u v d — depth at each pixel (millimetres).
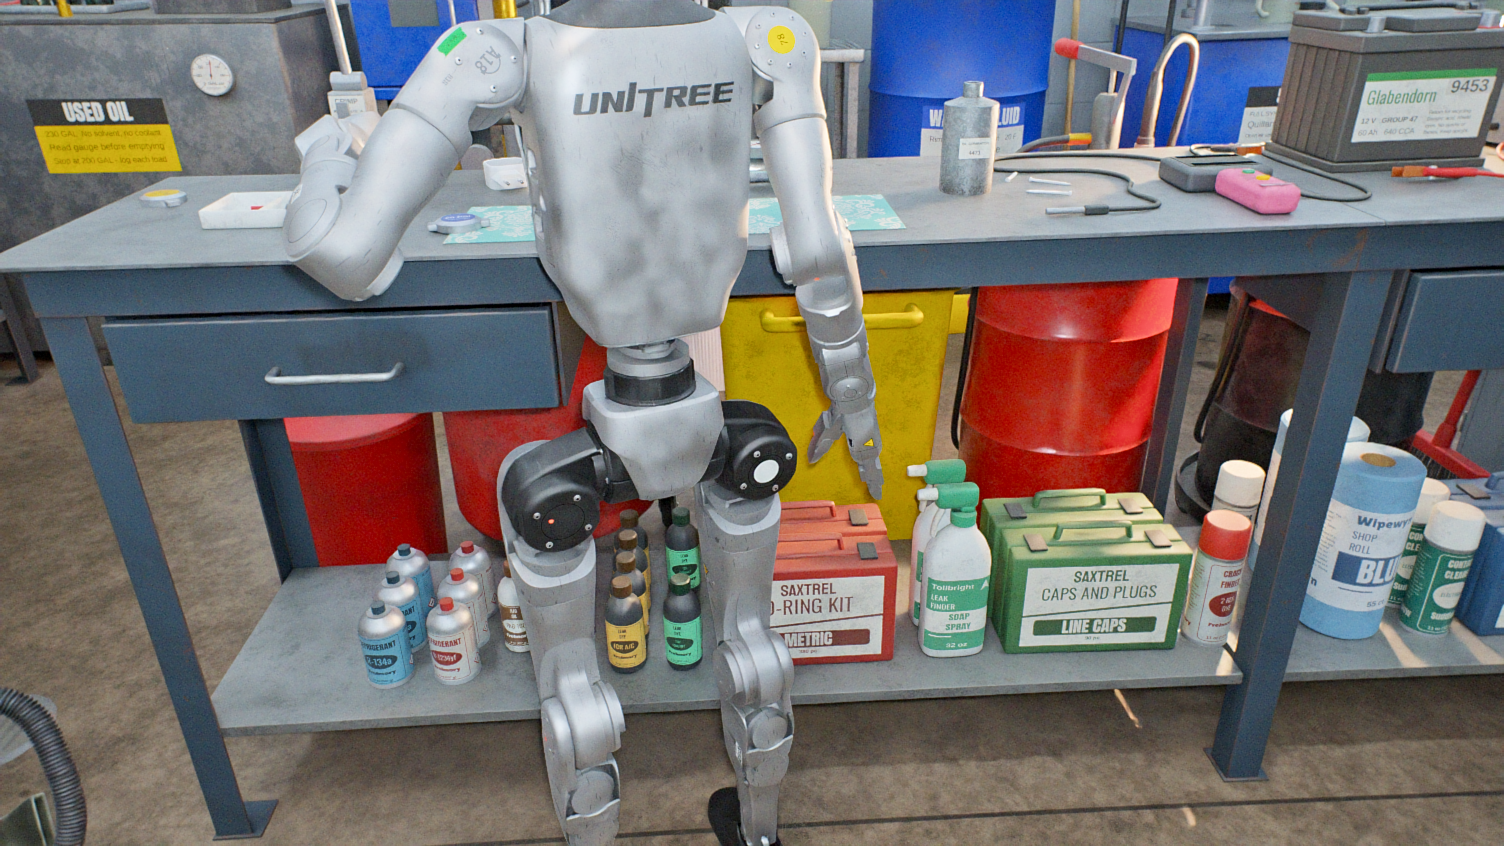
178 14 2905
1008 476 1895
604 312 935
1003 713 1703
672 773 1595
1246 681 1489
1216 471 2034
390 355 1173
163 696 1789
